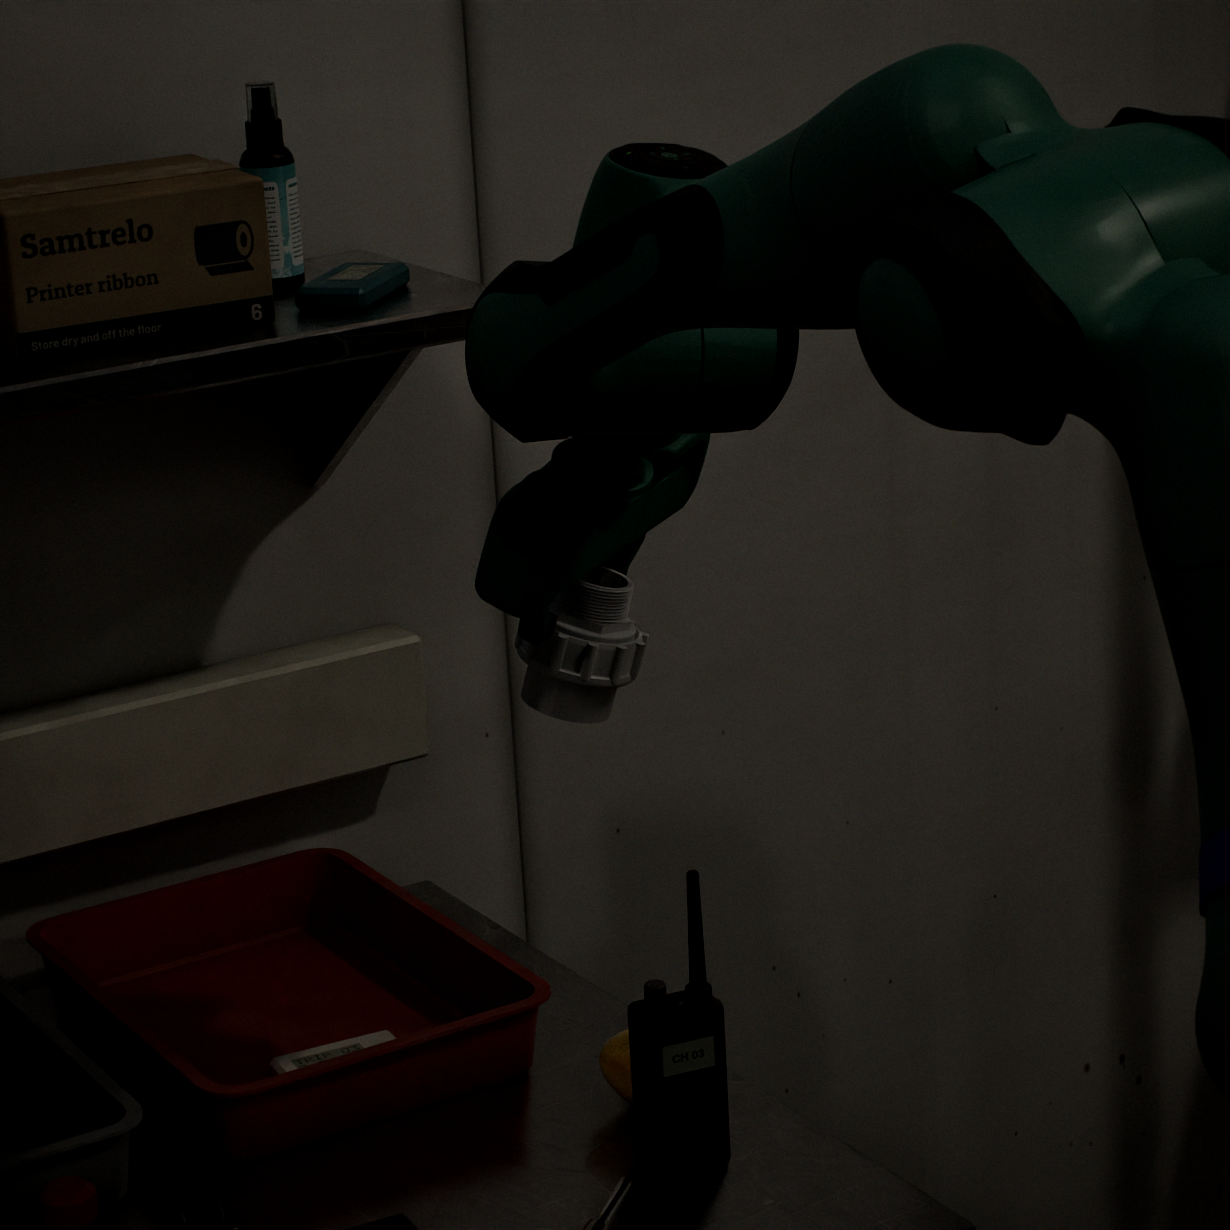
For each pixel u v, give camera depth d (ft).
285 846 7.773
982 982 9.170
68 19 6.943
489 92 7.564
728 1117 6.306
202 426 7.369
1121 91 8.633
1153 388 4.134
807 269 4.804
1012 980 9.234
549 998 7.174
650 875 8.411
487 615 7.928
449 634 7.881
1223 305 4.106
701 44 7.857
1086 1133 9.565
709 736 8.404
